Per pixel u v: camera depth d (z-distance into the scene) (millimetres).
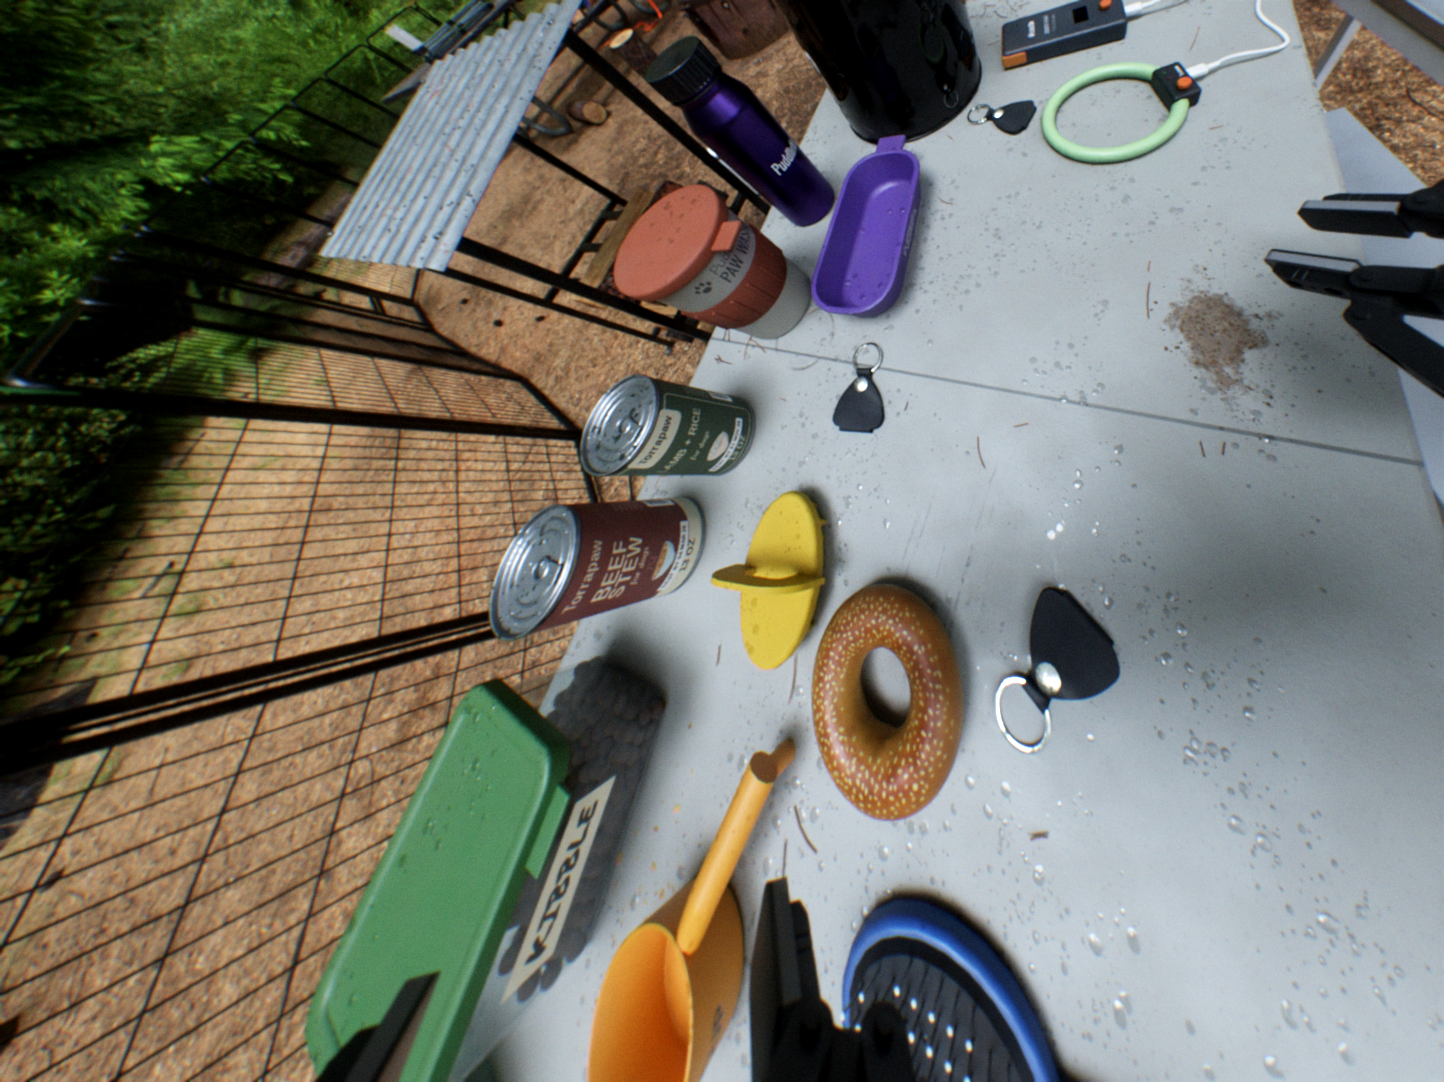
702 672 293
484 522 1481
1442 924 153
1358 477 218
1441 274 144
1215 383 261
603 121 3084
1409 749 173
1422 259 630
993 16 556
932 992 178
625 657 319
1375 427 224
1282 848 173
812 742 250
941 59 421
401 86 2820
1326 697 188
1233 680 200
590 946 243
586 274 1021
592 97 3516
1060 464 272
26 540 2388
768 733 260
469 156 639
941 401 323
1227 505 231
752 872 232
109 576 2441
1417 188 679
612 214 1281
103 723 521
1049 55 465
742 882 231
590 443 299
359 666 701
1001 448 290
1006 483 278
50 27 3619
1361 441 224
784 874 226
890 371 353
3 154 3678
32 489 2644
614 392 316
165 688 565
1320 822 173
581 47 712
